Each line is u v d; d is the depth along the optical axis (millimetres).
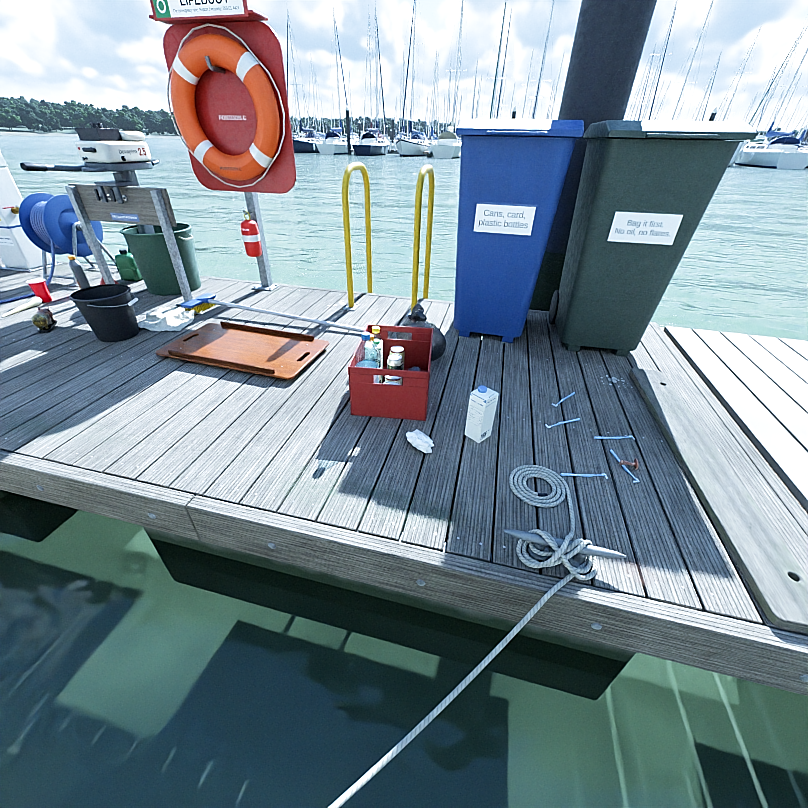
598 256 1728
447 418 1512
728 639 863
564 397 1655
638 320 1857
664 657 959
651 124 1456
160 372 1766
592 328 1927
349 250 2277
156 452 1319
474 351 2003
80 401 1561
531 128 1512
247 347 1916
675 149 1455
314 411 1535
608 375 1821
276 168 2304
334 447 1357
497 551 1023
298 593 1558
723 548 1044
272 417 1512
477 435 1379
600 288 1807
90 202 2309
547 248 2384
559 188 1633
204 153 2252
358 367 1392
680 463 1311
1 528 1974
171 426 1439
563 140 1524
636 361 1944
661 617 887
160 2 1898
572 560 999
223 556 1541
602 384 1751
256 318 2317
